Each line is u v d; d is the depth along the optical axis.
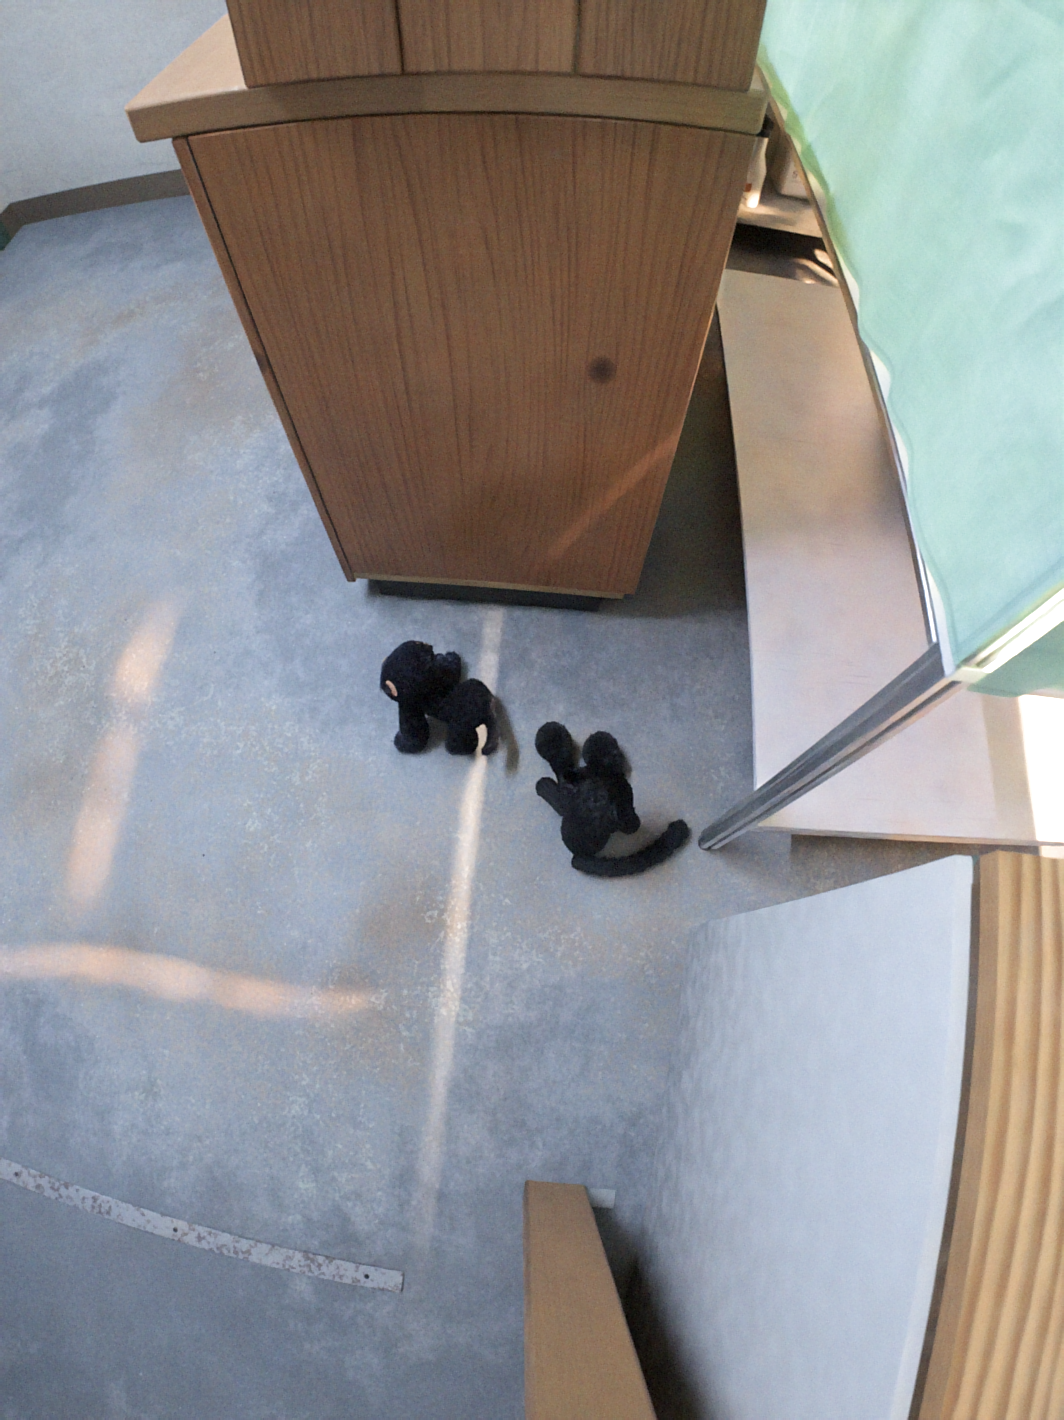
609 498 0.952
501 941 1.099
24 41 1.391
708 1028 0.854
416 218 0.565
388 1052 1.038
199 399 1.566
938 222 0.380
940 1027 0.355
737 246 1.757
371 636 1.303
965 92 0.311
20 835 1.175
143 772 1.217
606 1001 1.059
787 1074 0.567
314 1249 0.918
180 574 1.373
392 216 0.564
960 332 0.372
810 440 1.178
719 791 1.178
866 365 0.563
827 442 1.176
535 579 1.186
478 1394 0.824
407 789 1.195
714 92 0.417
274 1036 1.047
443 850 1.156
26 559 1.412
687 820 1.162
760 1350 0.436
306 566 1.366
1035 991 0.331
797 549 1.089
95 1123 0.986
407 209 0.556
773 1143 0.552
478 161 0.504
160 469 1.485
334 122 0.472
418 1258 0.913
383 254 0.606
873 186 0.475
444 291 0.647
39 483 1.498
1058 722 0.966
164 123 0.463
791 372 1.246
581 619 1.304
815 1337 0.368
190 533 1.411
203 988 1.076
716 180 0.492
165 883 1.142
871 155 0.466
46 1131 0.976
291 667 1.285
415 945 1.100
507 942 1.098
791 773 0.746
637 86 0.423
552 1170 0.963
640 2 0.349
